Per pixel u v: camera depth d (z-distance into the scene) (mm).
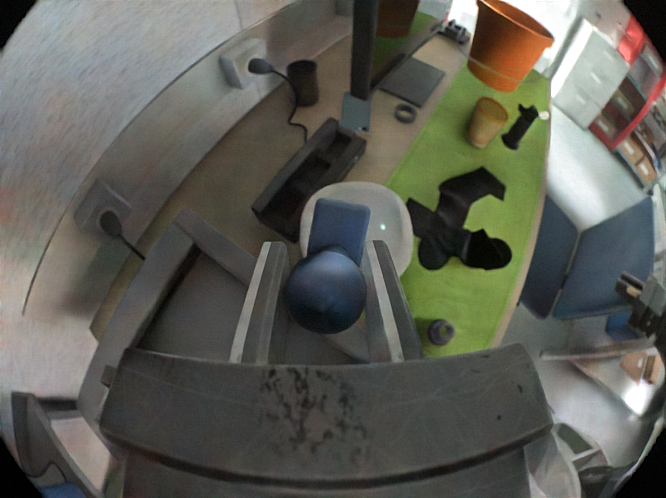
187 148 522
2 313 185
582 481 144
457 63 695
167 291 281
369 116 593
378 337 78
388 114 606
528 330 1112
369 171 552
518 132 522
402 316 72
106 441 198
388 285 84
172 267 278
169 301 293
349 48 709
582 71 1139
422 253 490
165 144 446
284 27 502
